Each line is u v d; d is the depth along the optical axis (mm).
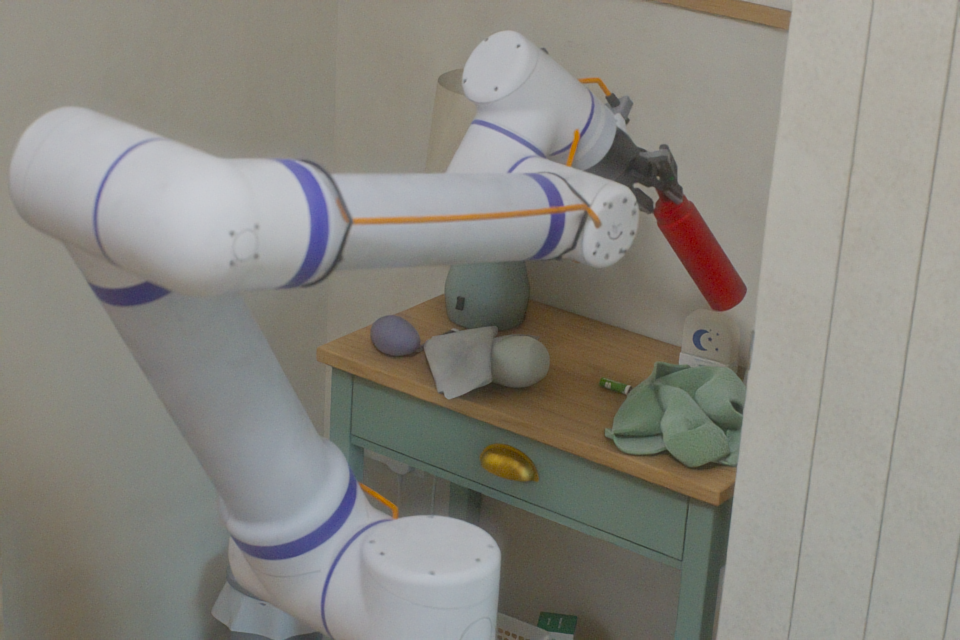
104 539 3289
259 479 2256
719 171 3053
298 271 1987
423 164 3387
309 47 3371
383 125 3415
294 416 2256
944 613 2329
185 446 3391
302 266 1985
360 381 3080
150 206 1898
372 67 3394
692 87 3041
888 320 2268
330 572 2341
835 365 2324
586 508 2888
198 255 1891
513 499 2967
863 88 2209
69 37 2932
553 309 3286
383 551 2291
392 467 3542
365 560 2289
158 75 3101
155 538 3393
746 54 2972
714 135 3041
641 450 2803
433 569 2260
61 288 3056
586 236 2317
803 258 2311
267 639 3394
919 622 2352
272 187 1947
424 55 3323
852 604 2400
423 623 2263
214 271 1904
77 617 3288
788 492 2410
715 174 3059
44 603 3215
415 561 2275
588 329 3217
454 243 2160
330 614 2344
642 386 2861
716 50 2999
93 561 3282
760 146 3000
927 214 2208
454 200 2154
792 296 2333
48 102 2933
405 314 3227
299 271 1988
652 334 3207
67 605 3260
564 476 2896
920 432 2283
